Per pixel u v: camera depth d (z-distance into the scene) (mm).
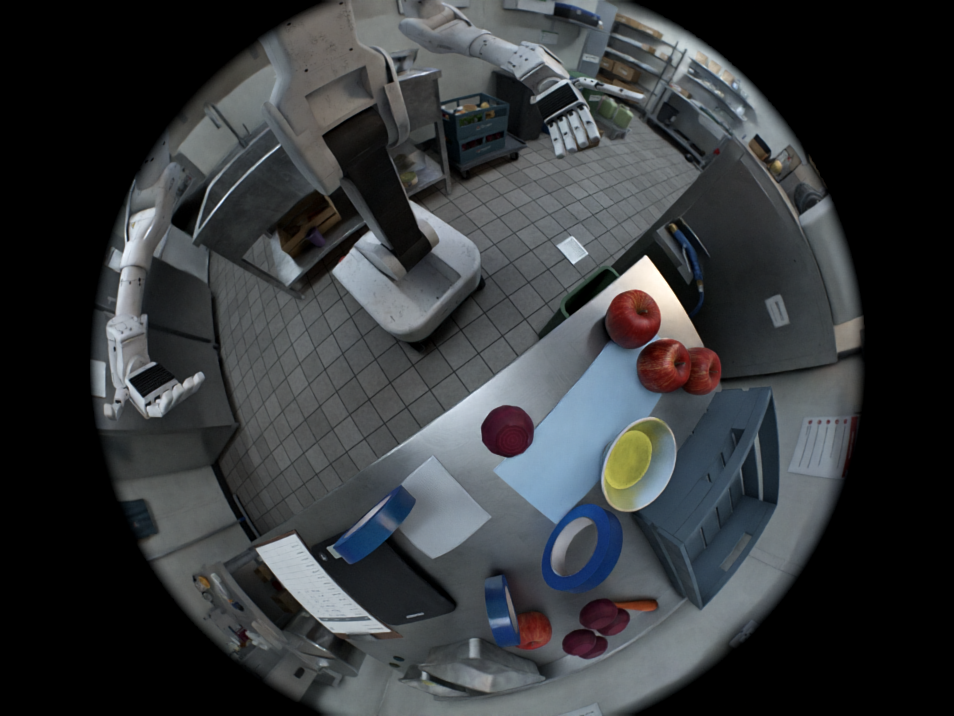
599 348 296
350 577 230
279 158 449
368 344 1213
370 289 857
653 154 1512
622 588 237
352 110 199
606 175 1403
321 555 232
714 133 819
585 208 1339
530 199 1342
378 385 1184
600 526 193
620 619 157
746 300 411
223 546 603
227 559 547
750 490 216
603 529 185
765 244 244
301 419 1155
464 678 160
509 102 1083
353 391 1179
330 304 1247
